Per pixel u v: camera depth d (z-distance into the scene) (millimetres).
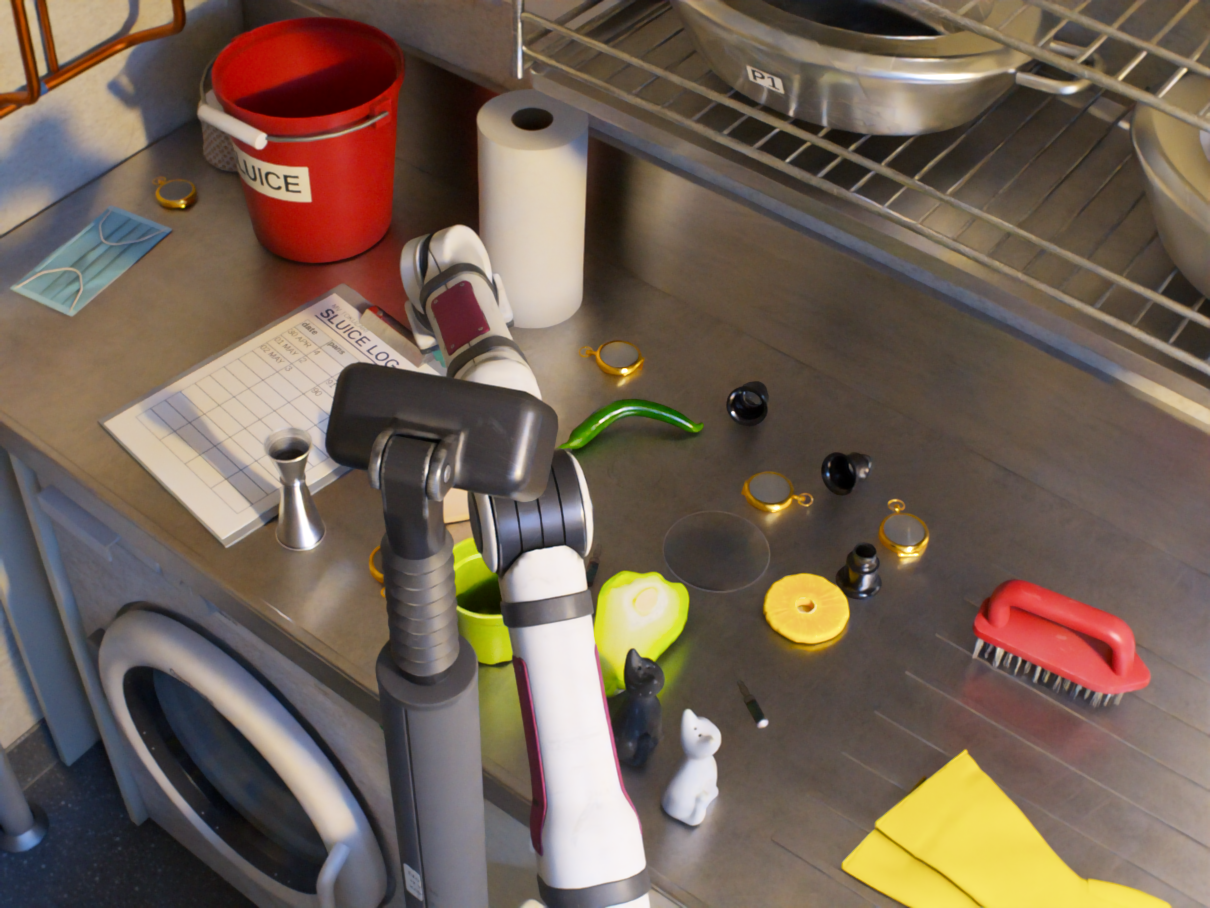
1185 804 1346
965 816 1313
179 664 1710
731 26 1168
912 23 1335
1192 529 1511
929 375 1616
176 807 2172
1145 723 1406
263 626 1465
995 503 1588
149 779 2178
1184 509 1504
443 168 1911
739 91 1241
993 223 1096
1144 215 1230
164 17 1893
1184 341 1126
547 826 980
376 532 1532
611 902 972
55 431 1610
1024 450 1592
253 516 1534
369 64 1798
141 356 1692
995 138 1293
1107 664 1402
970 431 1624
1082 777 1364
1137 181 1262
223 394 1649
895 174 1127
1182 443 1462
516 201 1626
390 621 808
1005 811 1317
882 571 1521
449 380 756
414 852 928
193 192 1880
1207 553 1515
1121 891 1264
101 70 1851
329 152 1688
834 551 1537
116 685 1890
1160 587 1518
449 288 1157
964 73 1137
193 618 1726
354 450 754
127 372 1674
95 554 1811
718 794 1343
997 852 1290
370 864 1743
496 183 1623
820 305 1656
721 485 1592
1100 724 1401
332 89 1837
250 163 1718
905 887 1276
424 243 1205
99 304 1749
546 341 1730
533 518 976
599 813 976
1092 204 1236
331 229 1771
